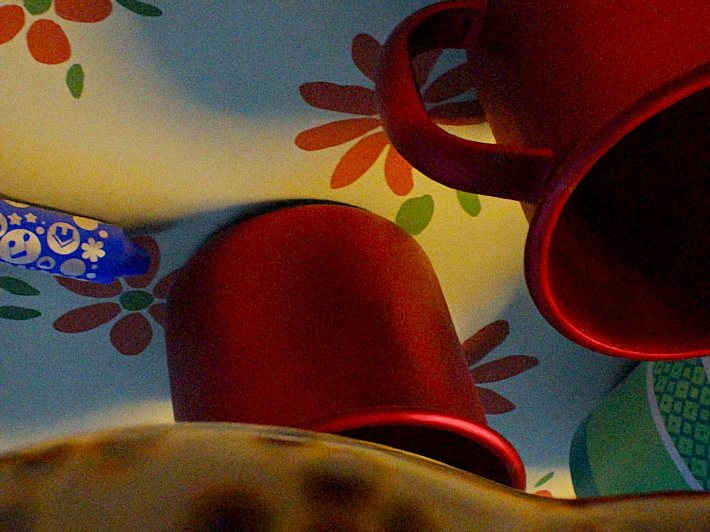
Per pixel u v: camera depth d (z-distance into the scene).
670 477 0.387
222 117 0.334
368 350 0.323
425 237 0.380
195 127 0.335
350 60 0.329
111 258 0.342
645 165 0.346
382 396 0.313
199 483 0.067
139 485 0.068
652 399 0.397
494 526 0.068
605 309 0.306
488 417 0.450
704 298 0.316
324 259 0.342
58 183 0.340
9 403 0.398
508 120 0.294
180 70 0.321
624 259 0.323
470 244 0.386
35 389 0.395
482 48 0.309
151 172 0.343
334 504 0.066
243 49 0.321
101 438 0.073
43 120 0.324
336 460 0.069
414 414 0.306
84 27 0.307
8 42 0.306
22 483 0.070
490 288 0.402
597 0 0.276
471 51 0.318
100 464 0.070
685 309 0.314
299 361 0.320
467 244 0.386
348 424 0.302
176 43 0.316
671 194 0.338
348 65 0.330
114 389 0.402
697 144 0.344
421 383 0.321
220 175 0.348
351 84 0.335
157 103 0.327
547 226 0.267
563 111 0.271
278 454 0.069
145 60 0.317
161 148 0.338
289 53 0.324
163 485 0.068
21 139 0.327
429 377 0.324
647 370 0.408
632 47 0.264
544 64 0.281
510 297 0.407
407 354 0.326
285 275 0.339
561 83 0.274
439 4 0.305
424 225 0.377
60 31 0.307
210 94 0.328
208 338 0.339
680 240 0.328
